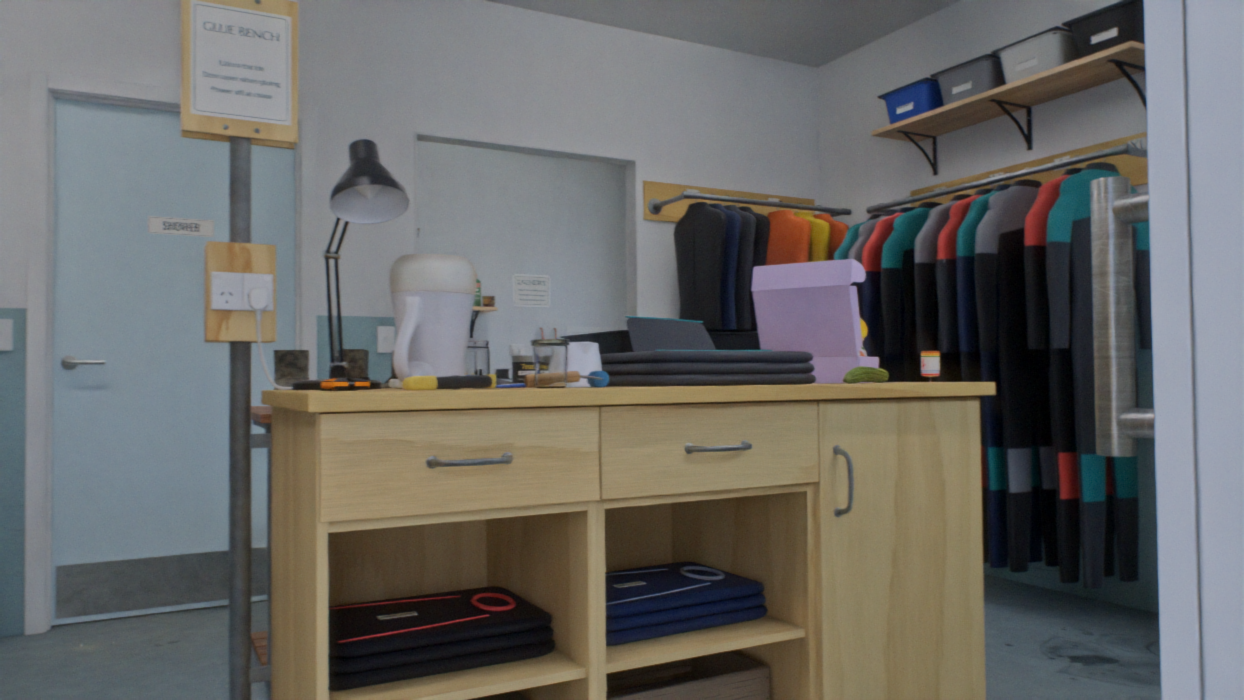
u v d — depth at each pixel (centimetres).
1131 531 324.9
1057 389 322.6
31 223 329.9
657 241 459.2
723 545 208.6
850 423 185.9
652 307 456.7
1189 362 46.0
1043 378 350.6
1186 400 46.1
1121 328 53.2
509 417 150.1
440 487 144.2
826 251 443.6
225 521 364.9
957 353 371.3
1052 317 310.7
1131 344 53.3
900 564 191.5
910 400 194.2
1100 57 329.5
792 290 216.8
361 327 387.0
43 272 331.2
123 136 351.3
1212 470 44.7
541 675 155.2
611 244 695.5
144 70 350.1
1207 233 45.0
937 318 391.6
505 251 653.6
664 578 197.7
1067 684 262.9
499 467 149.1
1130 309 53.3
